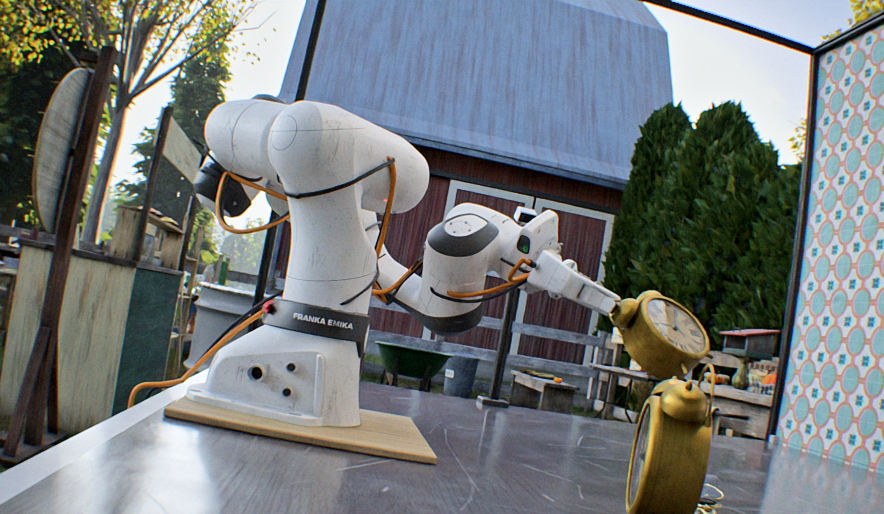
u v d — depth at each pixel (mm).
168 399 923
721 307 9003
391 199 978
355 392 947
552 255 1047
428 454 834
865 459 1408
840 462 1476
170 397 941
